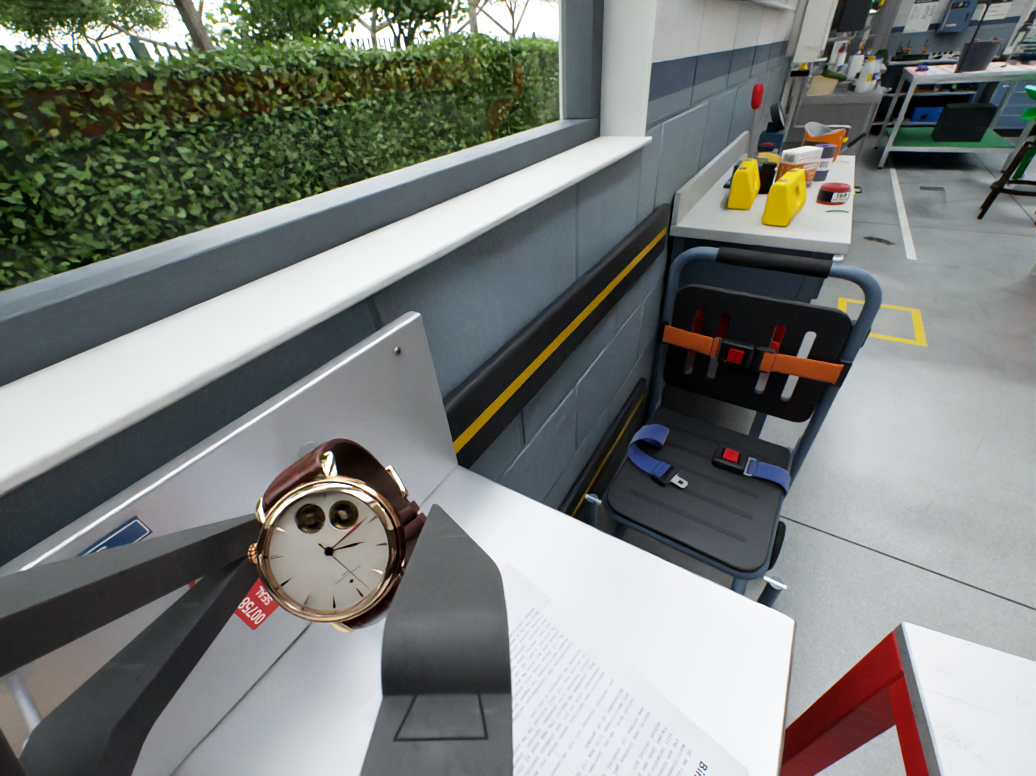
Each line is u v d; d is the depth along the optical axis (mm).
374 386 377
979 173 4302
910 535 1314
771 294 1233
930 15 5593
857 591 1195
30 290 312
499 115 6719
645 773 294
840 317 811
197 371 278
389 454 418
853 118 2975
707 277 1302
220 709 332
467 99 6088
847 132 2869
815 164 1397
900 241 3098
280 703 343
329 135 4540
